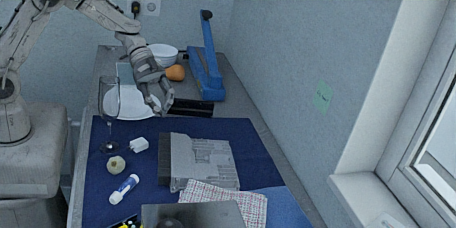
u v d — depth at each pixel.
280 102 1.144
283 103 1.124
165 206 0.472
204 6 1.608
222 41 1.728
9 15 1.365
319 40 0.927
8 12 1.357
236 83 1.476
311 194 0.944
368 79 0.736
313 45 0.956
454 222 0.643
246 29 1.463
